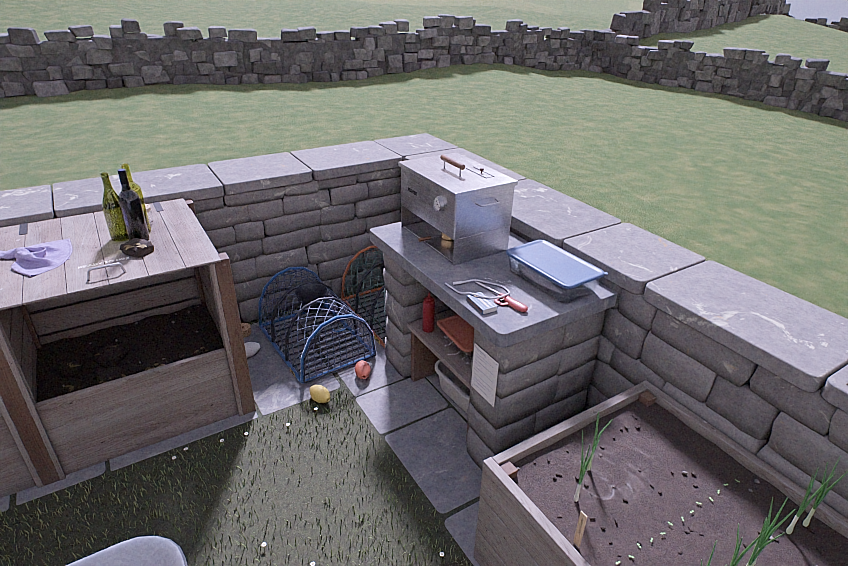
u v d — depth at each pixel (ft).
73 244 7.294
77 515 6.792
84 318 8.718
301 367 8.836
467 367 7.694
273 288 10.207
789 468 5.560
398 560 6.377
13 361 6.289
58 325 8.556
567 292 6.838
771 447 5.692
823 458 5.231
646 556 4.868
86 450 7.312
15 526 6.639
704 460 5.864
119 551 4.378
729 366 5.860
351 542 6.563
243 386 8.137
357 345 9.993
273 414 8.340
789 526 5.069
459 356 7.910
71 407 6.949
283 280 9.941
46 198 8.432
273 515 6.860
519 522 5.309
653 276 6.710
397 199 11.187
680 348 6.343
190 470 7.439
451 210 7.067
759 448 5.865
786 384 5.388
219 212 9.363
